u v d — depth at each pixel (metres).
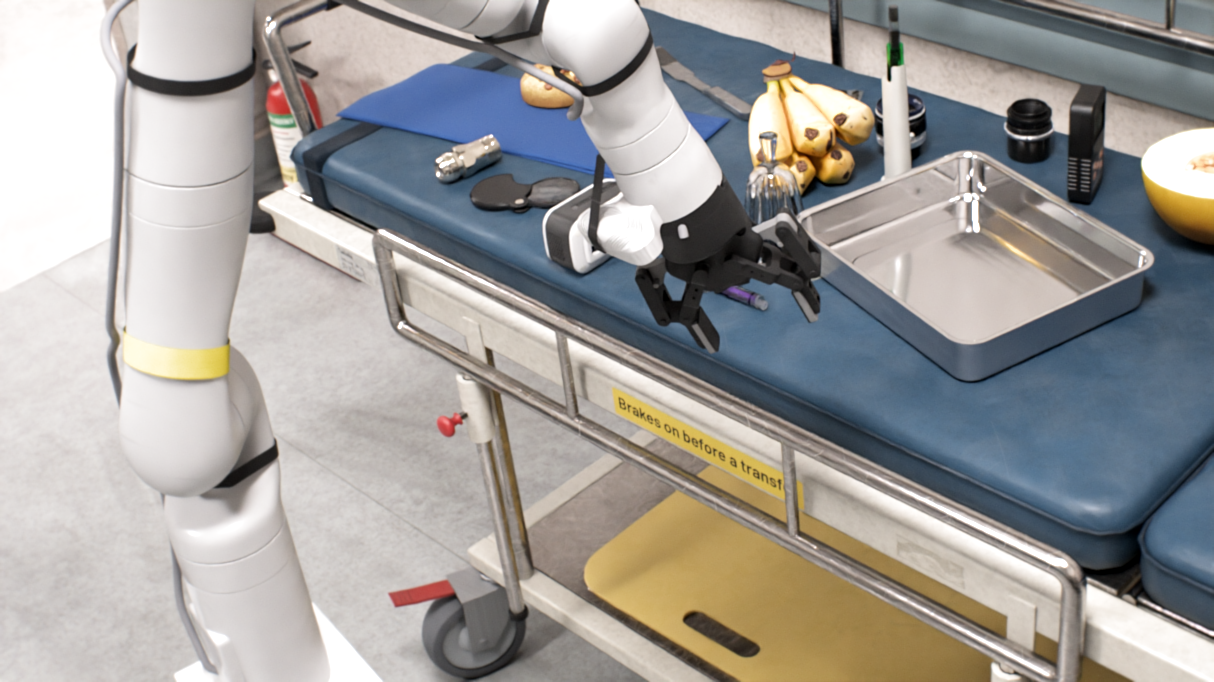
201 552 1.255
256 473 1.281
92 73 4.409
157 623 2.530
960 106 2.021
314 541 2.665
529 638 2.428
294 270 3.405
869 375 1.574
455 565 2.582
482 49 1.194
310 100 3.371
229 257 1.127
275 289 3.348
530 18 1.201
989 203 1.812
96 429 2.992
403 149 2.077
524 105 2.141
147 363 1.150
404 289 1.985
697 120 2.052
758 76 2.148
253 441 1.280
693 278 1.342
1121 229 1.745
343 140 2.114
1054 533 1.415
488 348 2.056
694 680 2.053
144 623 2.532
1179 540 1.337
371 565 2.601
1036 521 1.425
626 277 1.770
